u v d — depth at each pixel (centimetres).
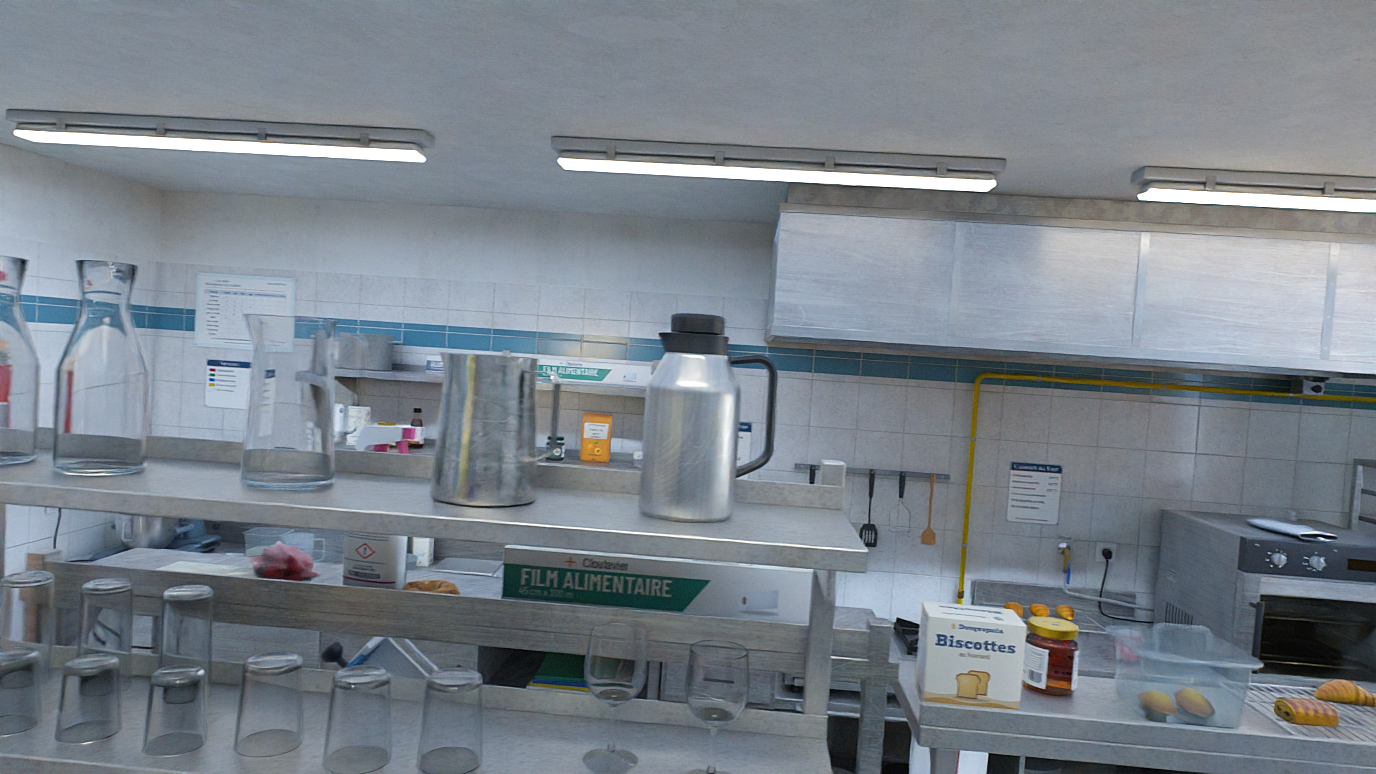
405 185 337.6
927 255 280.3
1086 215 279.5
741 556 89.7
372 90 209.8
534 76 190.6
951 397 369.9
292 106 229.7
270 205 386.9
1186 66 159.3
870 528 367.9
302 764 98.0
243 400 390.6
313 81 205.5
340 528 92.5
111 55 195.6
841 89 185.6
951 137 217.6
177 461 116.3
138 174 352.9
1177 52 153.0
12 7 169.0
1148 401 364.5
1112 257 276.5
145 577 128.5
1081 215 279.6
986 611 130.1
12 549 322.3
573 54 174.7
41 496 94.6
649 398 99.2
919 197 282.8
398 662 178.8
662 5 147.3
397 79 199.5
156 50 189.9
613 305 378.2
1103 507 367.2
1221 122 191.1
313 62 191.0
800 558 89.3
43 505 94.6
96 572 129.0
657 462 97.6
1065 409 366.9
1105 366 365.2
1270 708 135.4
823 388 373.3
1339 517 361.0
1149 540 366.4
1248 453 362.5
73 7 166.8
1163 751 117.9
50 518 339.2
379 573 136.7
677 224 375.1
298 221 386.3
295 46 181.1
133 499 93.9
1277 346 274.0
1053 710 128.7
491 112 222.7
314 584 126.8
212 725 106.1
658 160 241.3
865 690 122.0
